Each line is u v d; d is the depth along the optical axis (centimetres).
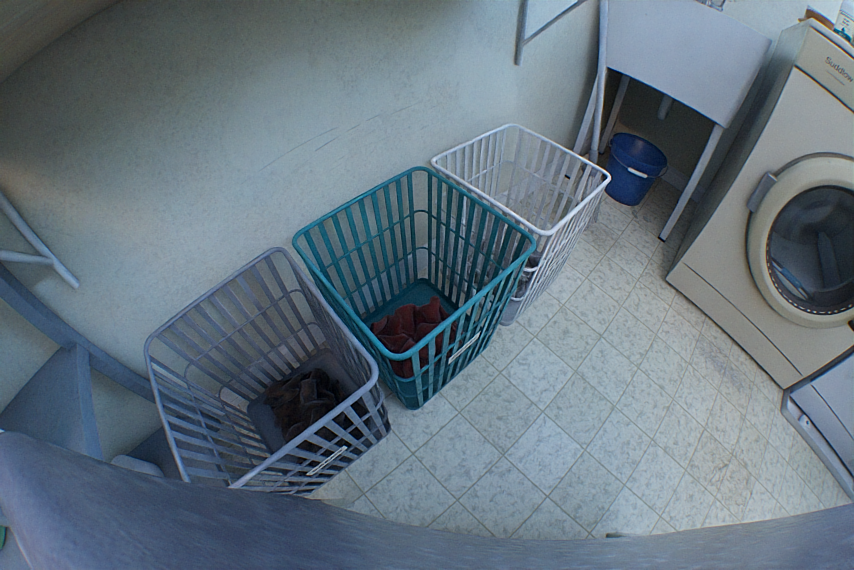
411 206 74.5
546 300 94.0
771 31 52.0
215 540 9.3
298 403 69.1
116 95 23.1
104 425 43.9
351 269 72.7
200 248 46.0
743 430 62.3
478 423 73.2
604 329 87.3
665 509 54.6
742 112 84.5
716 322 83.9
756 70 46.6
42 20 6.2
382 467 67.1
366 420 72.2
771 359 67.6
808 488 42.5
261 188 48.6
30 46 8.2
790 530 10.0
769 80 52.2
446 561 16.9
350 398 38.5
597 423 71.1
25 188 18.0
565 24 72.1
